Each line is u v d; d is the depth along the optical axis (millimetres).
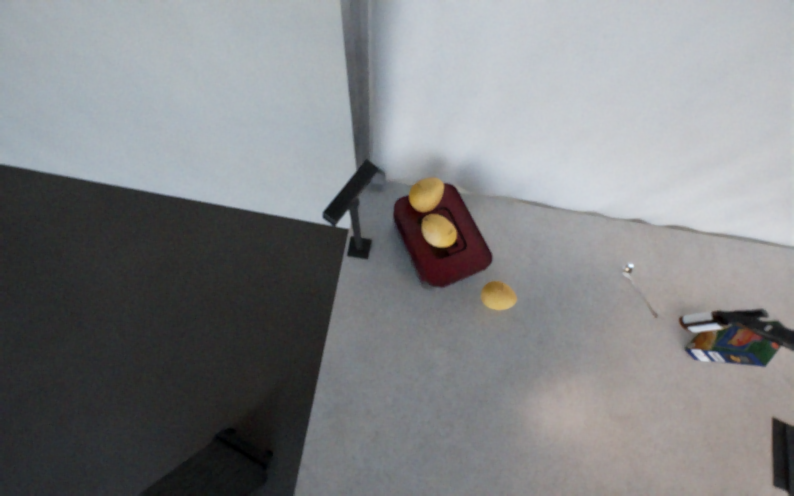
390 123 566
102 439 1237
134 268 1468
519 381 637
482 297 647
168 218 1565
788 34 332
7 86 880
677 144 512
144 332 1380
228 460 1092
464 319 669
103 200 1565
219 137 952
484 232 744
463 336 657
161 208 1579
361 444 573
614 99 449
